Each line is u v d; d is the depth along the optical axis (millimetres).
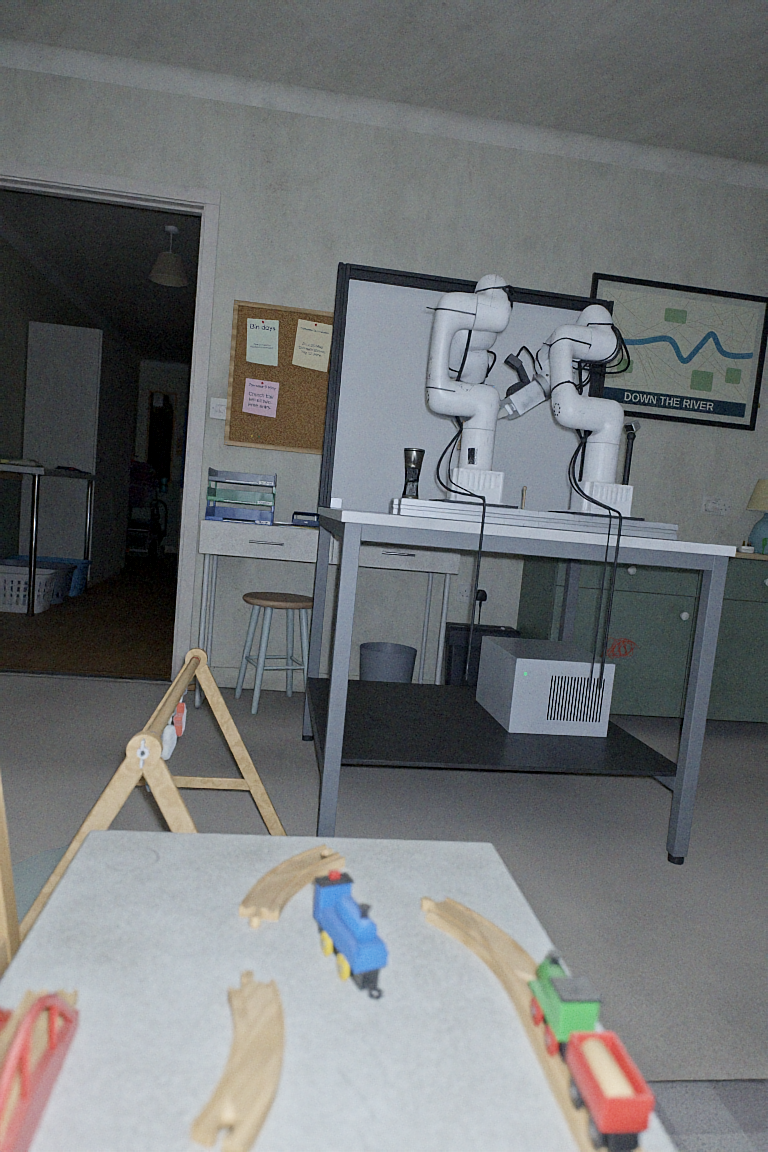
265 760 2406
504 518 1751
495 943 721
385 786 2276
